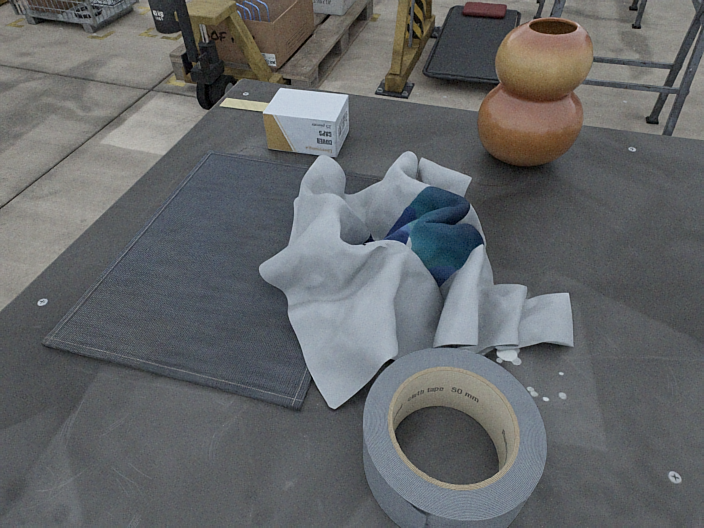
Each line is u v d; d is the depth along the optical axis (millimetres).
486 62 2655
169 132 2401
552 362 405
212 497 335
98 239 515
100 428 371
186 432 367
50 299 459
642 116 2433
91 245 509
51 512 331
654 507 328
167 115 2513
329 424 370
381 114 685
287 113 590
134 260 486
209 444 361
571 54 484
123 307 445
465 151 619
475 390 347
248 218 528
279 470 347
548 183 570
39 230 1916
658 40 3034
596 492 335
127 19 3407
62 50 3062
